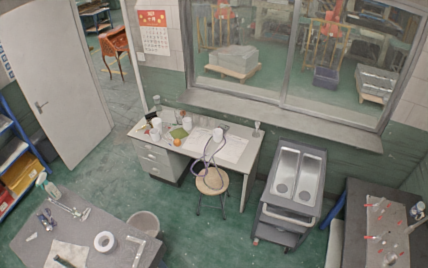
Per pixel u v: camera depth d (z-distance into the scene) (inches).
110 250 45.48
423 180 58.37
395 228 49.16
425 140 57.97
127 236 49.05
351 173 79.40
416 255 43.14
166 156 81.82
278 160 69.09
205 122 83.17
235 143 78.08
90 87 103.70
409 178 67.81
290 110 74.83
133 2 67.80
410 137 60.03
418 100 52.18
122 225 51.50
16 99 88.82
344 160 76.99
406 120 57.51
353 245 48.22
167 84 86.54
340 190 87.34
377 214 52.96
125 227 51.15
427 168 57.70
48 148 104.55
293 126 68.84
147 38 75.66
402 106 55.66
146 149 84.36
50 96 83.57
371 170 74.63
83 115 104.24
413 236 47.26
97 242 45.81
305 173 65.65
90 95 105.15
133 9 69.65
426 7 37.76
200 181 80.30
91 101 106.85
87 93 102.97
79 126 103.48
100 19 317.98
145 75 87.82
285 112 74.01
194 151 75.45
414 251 44.08
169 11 65.91
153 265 46.57
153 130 78.34
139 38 76.94
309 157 70.29
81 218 51.78
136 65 85.36
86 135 109.32
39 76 75.87
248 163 71.60
